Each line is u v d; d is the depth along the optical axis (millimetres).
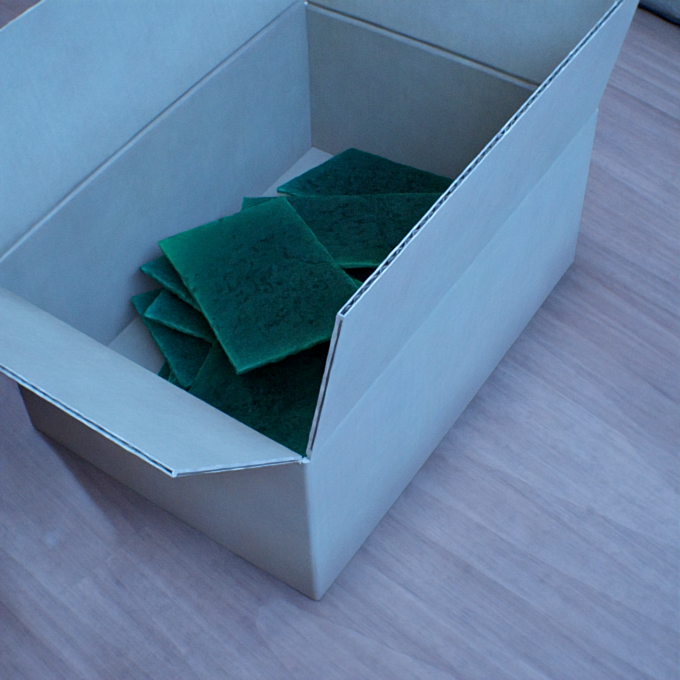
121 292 940
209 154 964
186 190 958
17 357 611
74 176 825
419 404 803
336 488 731
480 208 693
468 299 797
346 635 786
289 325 829
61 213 827
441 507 853
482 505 852
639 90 1178
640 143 1120
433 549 829
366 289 570
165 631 790
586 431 893
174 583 816
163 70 868
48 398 573
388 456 794
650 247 1024
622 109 1157
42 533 844
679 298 983
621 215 1052
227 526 805
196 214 988
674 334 956
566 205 916
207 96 923
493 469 873
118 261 917
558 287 994
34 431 907
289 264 882
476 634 783
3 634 788
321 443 672
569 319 970
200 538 840
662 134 1130
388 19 946
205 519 820
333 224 936
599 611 790
